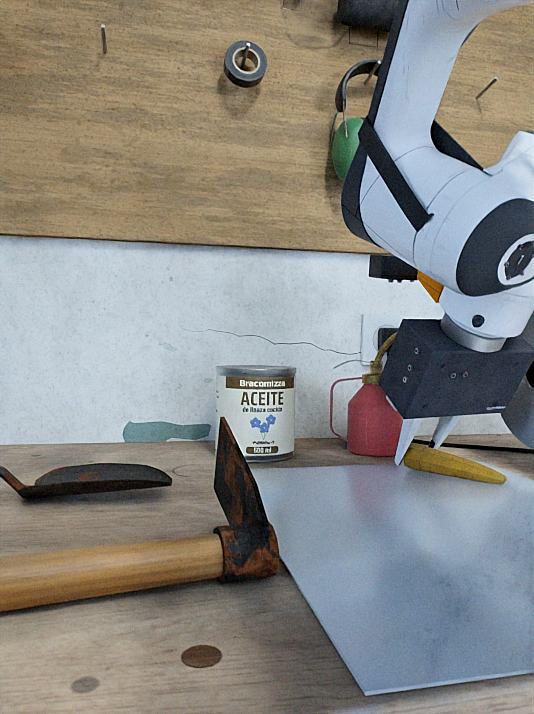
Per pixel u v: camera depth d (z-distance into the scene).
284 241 0.892
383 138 0.482
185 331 0.879
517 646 0.293
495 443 0.900
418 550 0.427
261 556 0.362
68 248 0.838
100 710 0.241
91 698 0.249
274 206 0.887
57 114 0.813
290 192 0.892
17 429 0.829
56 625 0.311
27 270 0.826
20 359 0.827
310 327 0.923
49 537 0.448
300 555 0.413
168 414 0.878
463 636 0.302
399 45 0.433
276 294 0.909
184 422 0.884
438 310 0.973
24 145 0.804
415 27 0.414
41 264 0.830
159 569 0.344
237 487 0.429
